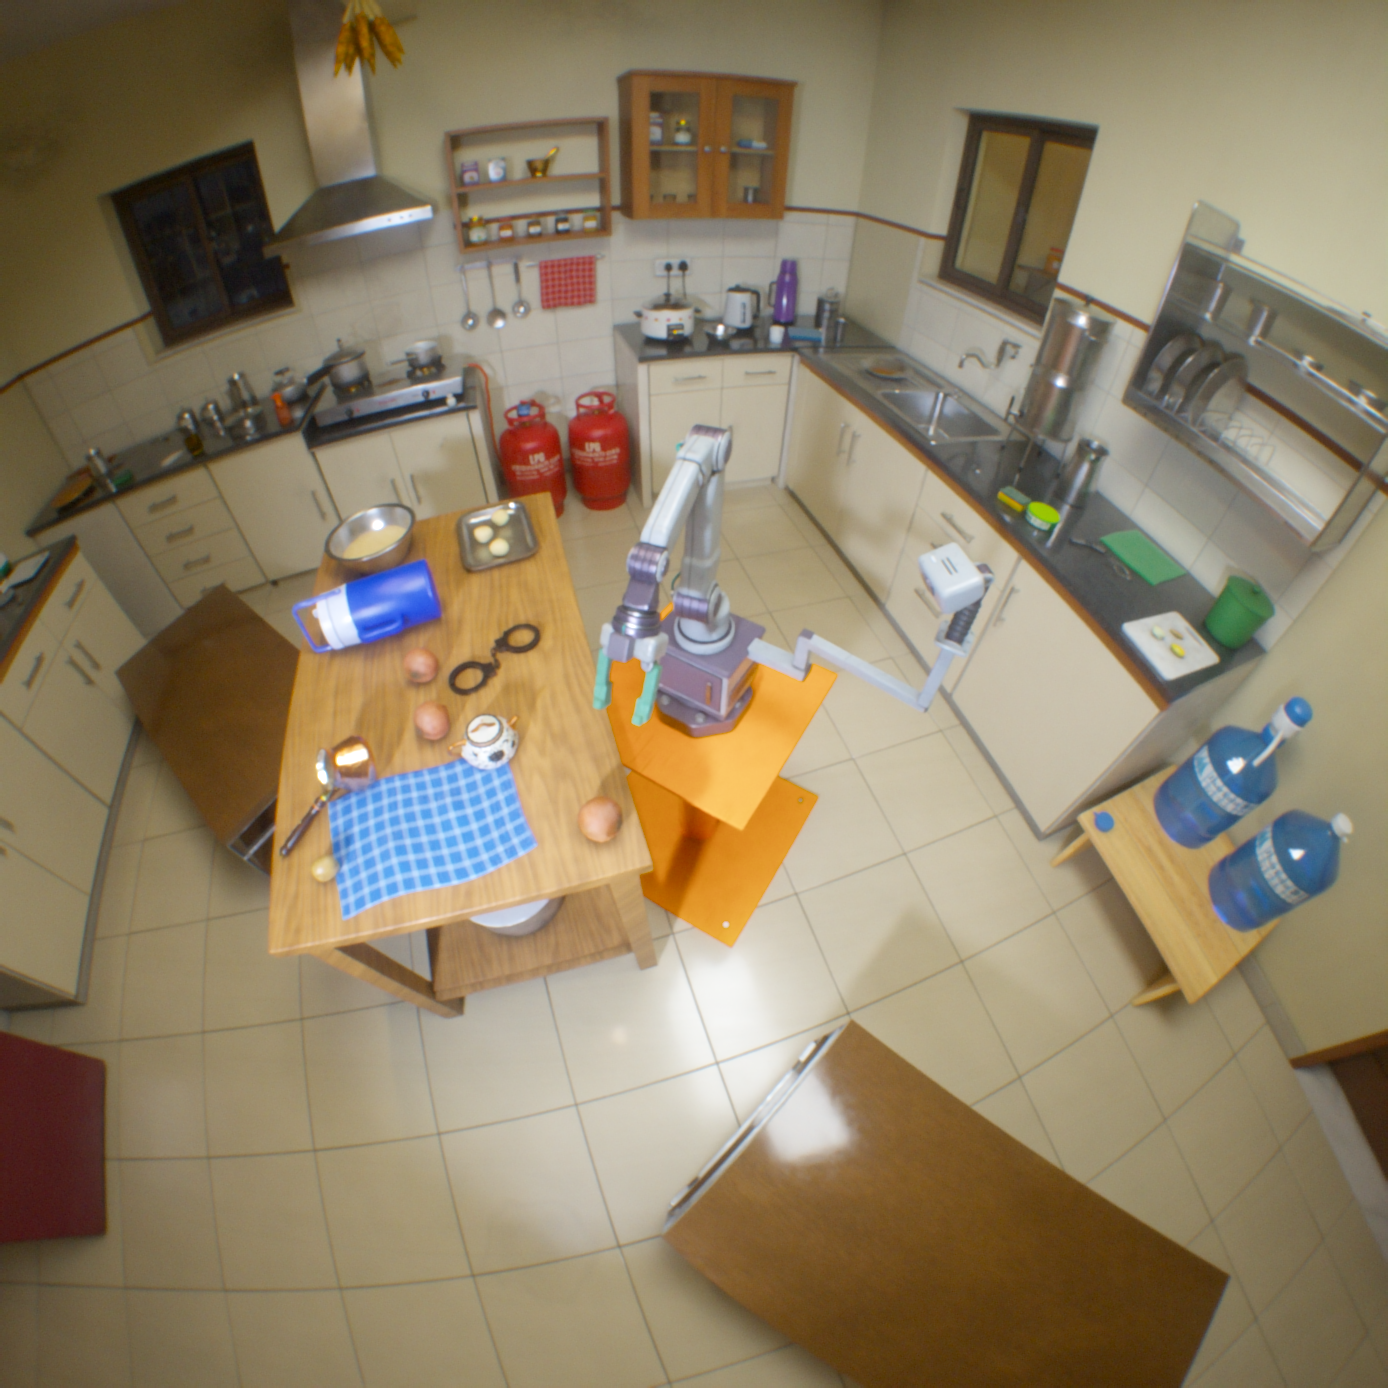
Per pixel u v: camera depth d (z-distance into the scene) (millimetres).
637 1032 1475
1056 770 1695
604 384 2957
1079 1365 604
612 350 2820
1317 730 1211
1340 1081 1176
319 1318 841
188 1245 867
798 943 1659
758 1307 751
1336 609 1095
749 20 1648
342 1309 874
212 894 1586
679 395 2617
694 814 1712
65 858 1329
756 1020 1510
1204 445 1272
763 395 2753
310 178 1633
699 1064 1426
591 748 1080
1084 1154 1214
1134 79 986
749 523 3001
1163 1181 1119
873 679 1045
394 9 1143
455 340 2485
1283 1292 794
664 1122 1321
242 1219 966
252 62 1148
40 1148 735
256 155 1523
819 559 2829
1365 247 688
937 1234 832
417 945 1581
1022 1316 696
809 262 2726
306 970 1481
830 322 2807
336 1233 1010
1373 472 818
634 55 1688
